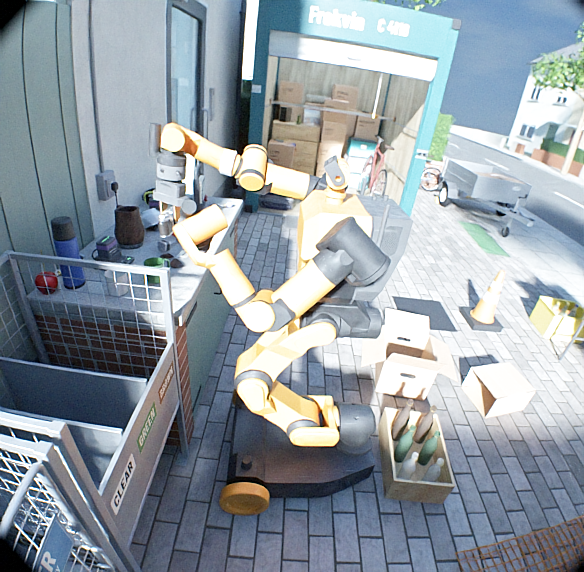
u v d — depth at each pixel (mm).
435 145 6740
